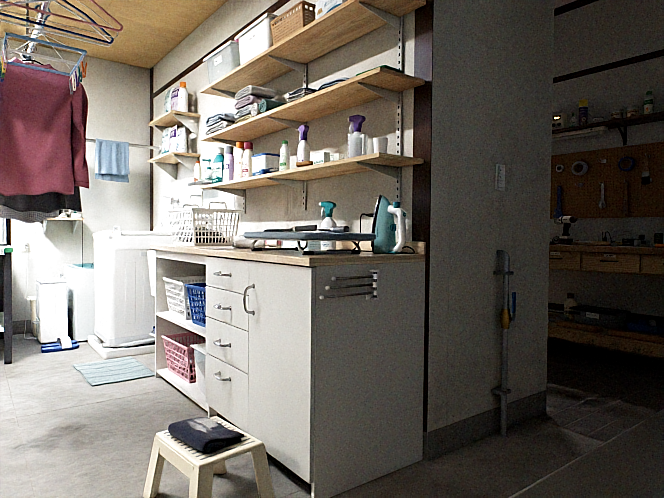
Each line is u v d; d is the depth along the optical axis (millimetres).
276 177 2501
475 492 1729
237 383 2071
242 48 2743
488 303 2191
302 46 2380
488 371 2205
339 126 2411
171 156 3874
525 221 2360
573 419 2425
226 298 2155
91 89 4588
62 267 4478
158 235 4068
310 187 2620
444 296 2002
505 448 2088
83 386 2860
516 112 2289
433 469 1895
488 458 1993
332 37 2266
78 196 2498
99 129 4640
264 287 1873
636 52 3704
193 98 3978
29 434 2180
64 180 2367
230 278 2120
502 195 2237
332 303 1670
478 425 2162
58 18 3757
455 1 1997
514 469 1901
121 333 3557
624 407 2602
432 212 1943
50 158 2337
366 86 1945
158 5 3524
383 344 1825
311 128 2609
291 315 1717
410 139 2023
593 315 3688
